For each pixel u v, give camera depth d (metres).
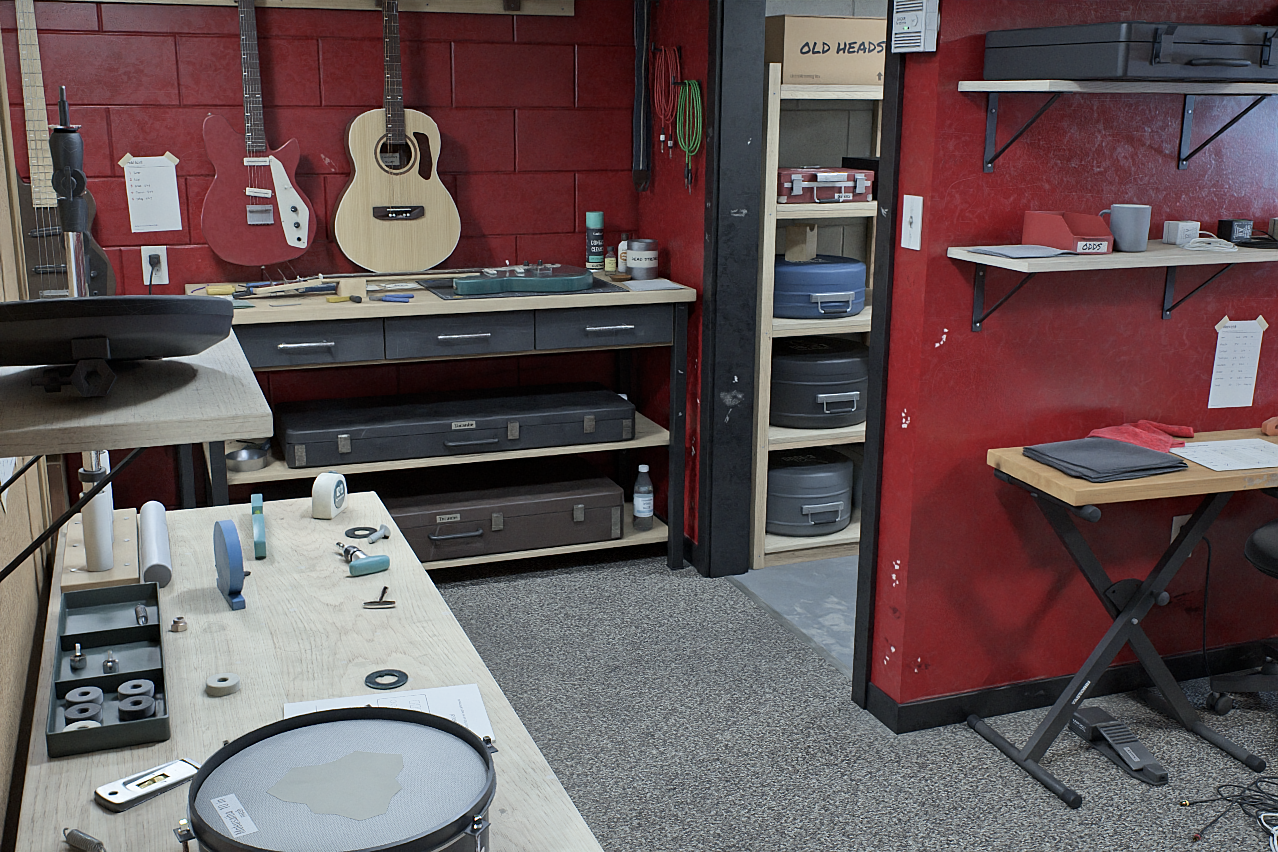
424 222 4.042
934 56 2.757
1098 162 2.946
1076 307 3.017
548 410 3.997
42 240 3.694
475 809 1.103
